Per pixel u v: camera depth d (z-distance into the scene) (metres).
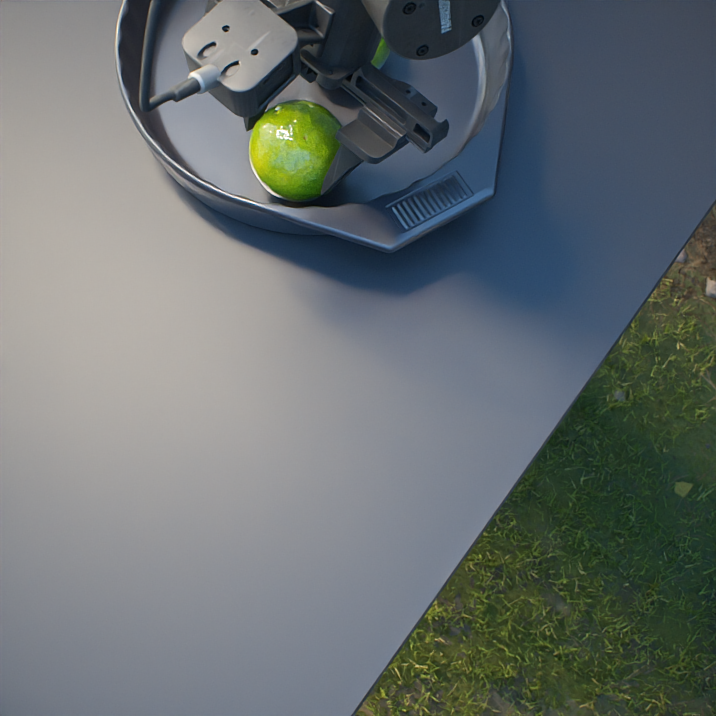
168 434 0.609
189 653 0.565
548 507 1.415
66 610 0.573
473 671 1.339
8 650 0.566
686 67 0.700
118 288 0.643
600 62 0.702
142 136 0.631
